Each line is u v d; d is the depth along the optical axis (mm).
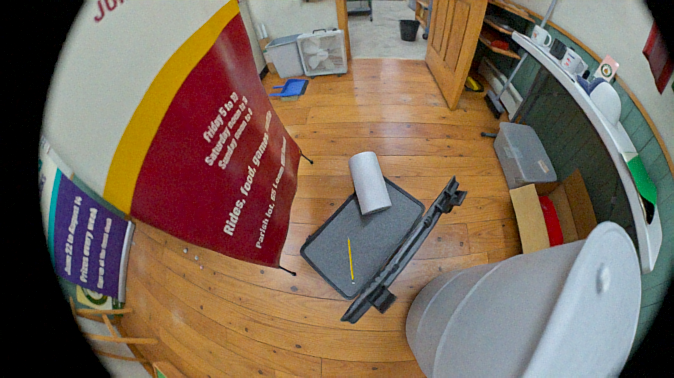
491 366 113
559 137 763
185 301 590
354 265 667
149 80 141
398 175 1020
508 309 173
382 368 504
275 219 653
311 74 1591
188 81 236
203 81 276
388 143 1142
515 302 172
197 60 241
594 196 471
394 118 1260
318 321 638
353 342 584
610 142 216
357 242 716
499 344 133
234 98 385
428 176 1008
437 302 426
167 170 222
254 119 496
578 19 316
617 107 195
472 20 736
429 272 742
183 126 245
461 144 1122
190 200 284
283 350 542
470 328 214
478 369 127
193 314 558
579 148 595
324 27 1461
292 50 1402
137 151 149
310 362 518
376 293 361
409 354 536
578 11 281
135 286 505
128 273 539
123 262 534
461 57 981
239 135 430
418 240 422
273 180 642
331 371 496
